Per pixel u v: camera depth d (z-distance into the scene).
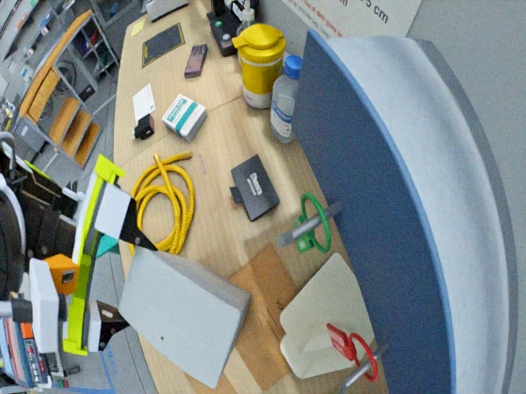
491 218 0.054
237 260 0.378
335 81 0.080
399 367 0.074
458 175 0.065
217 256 0.381
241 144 0.452
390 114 0.075
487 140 0.075
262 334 0.331
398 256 0.070
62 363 0.848
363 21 0.198
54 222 0.092
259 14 0.517
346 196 0.105
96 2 0.998
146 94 0.522
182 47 0.587
